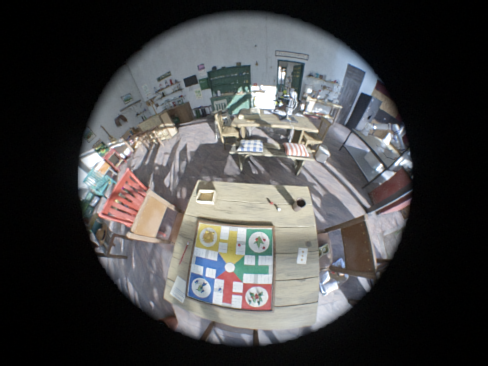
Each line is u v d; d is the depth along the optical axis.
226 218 0.580
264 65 2.199
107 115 1.540
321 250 0.585
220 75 2.571
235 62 2.187
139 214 0.486
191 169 1.923
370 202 1.103
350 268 0.323
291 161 1.854
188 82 2.631
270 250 0.445
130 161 2.631
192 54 1.834
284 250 0.442
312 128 1.194
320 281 0.670
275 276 0.356
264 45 1.636
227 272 0.387
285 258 0.415
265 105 3.433
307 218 0.531
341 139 2.380
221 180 1.693
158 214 0.660
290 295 0.289
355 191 1.299
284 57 1.859
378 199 0.954
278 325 0.190
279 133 2.534
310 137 1.601
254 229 0.522
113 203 0.435
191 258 0.422
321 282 0.650
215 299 0.294
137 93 2.479
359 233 0.359
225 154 2.110
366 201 1.136
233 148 1.485
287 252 0.434
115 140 2.142
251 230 0.520
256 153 1.378
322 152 1.650
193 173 1.848
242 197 0.660
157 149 2.730
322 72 1.896
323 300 0.509
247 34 1.376
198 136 2.798
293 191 0.655
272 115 1.498
